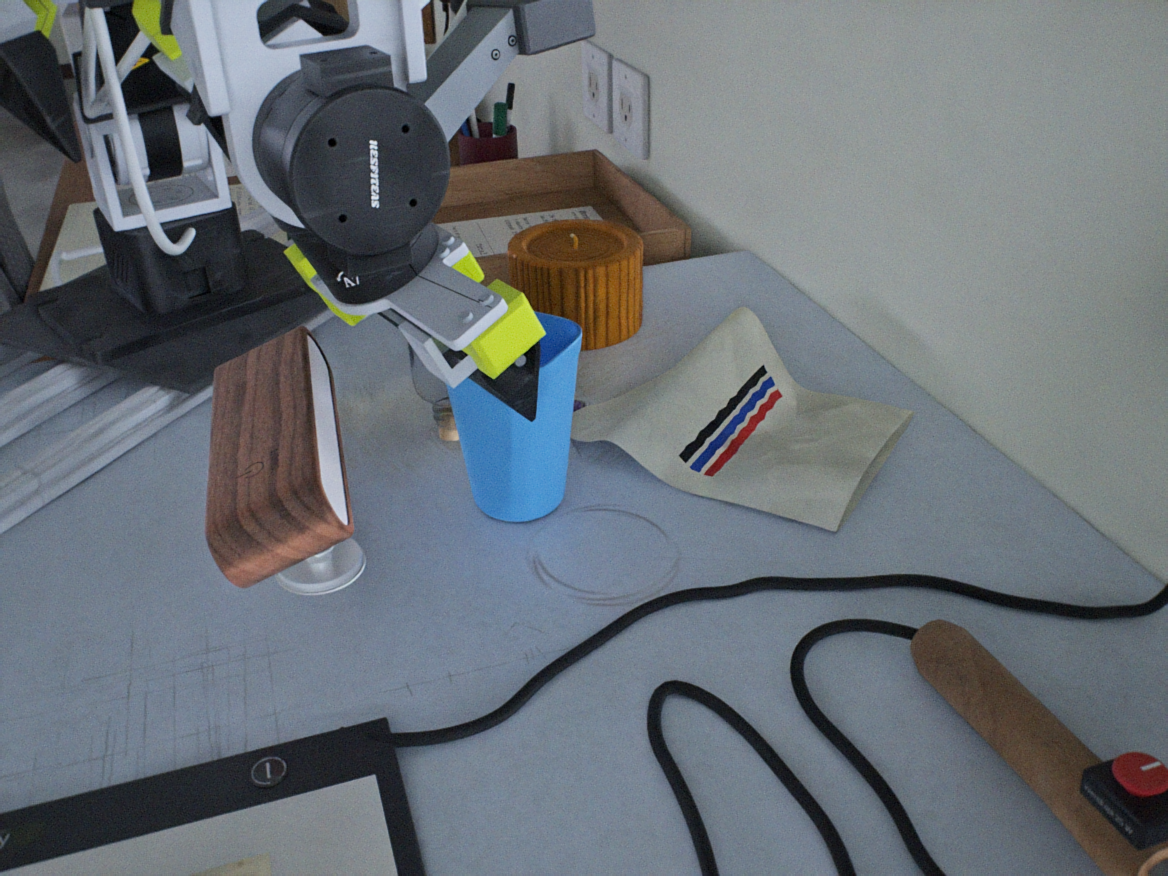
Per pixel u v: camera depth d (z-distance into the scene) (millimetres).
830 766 425
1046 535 549
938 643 447
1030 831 396
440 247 455
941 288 647
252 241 834
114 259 729
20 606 517
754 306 791
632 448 598
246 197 1385
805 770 424
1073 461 565
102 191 693
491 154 1337
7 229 1227
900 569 529
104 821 401
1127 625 490
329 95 334
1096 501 553
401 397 685
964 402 647
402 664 479
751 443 628
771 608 506
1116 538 544
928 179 639
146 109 631
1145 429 512
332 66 331
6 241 1227
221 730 447
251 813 404
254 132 366
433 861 391
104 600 520
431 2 1949
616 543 551
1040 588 514
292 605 515
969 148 597
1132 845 345
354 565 531
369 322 781
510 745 438
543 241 753
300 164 336
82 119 615
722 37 862
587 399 678
